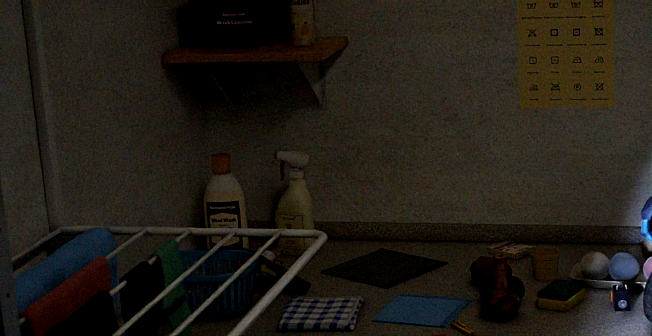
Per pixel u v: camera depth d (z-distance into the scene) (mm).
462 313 2641
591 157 2993
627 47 2912
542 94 2980
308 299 2729
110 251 2376
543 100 2983
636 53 2911
